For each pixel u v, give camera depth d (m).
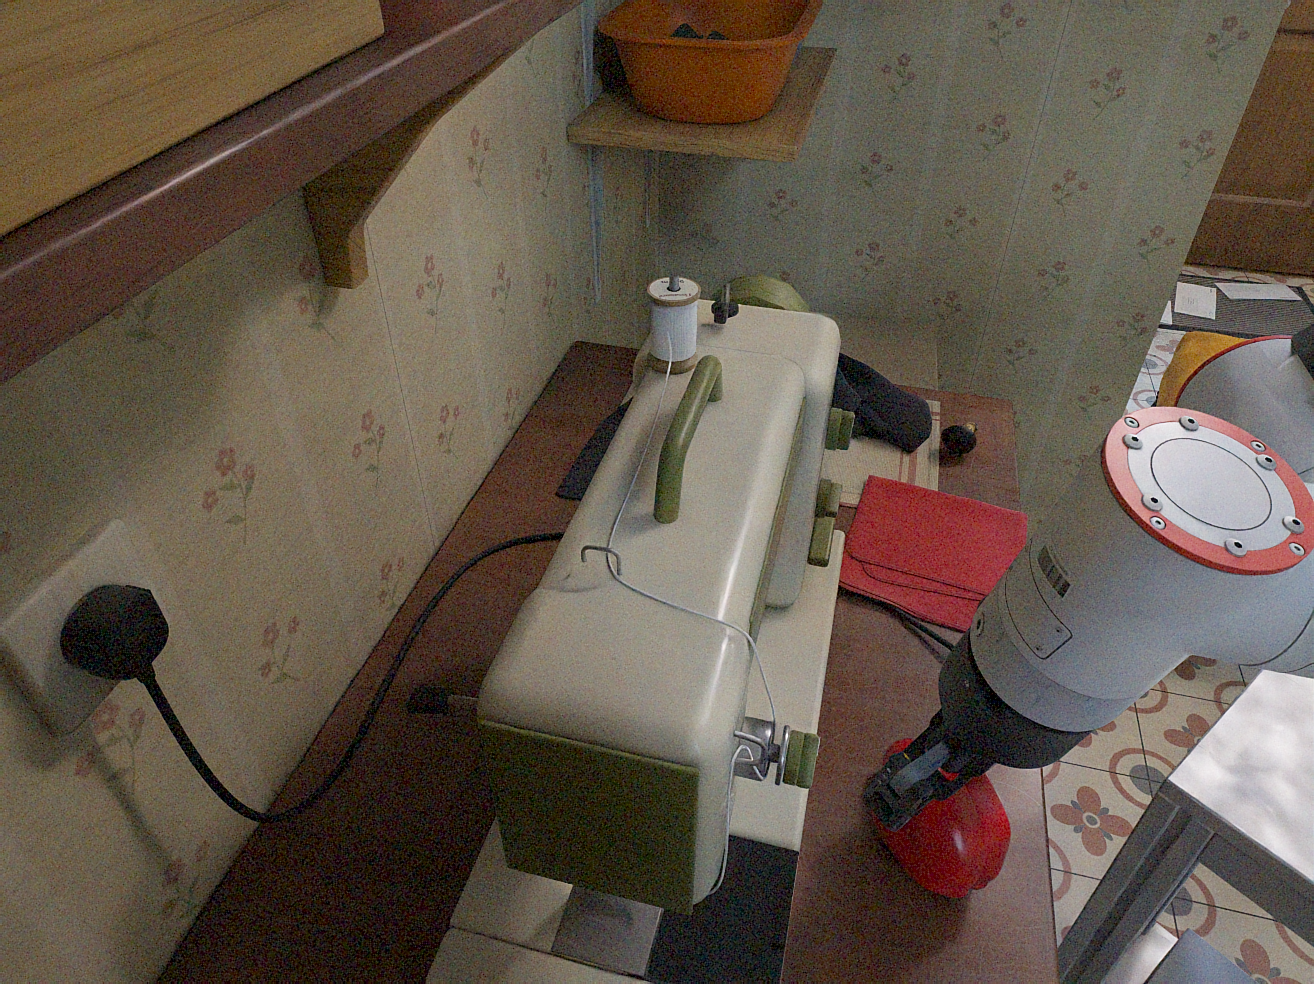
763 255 1.427
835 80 1.242
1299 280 2.886
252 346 0.526
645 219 1.348
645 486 0.434
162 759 0.508
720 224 1.413
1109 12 1.114
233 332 0.508
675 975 0.458
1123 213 1.253
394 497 0.725
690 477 0.440
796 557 0.613
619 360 1.066
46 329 0.164
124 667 0.423
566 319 1.071
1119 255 1.289
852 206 1.343
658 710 0.333
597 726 0.332
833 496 0.629
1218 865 0.612
